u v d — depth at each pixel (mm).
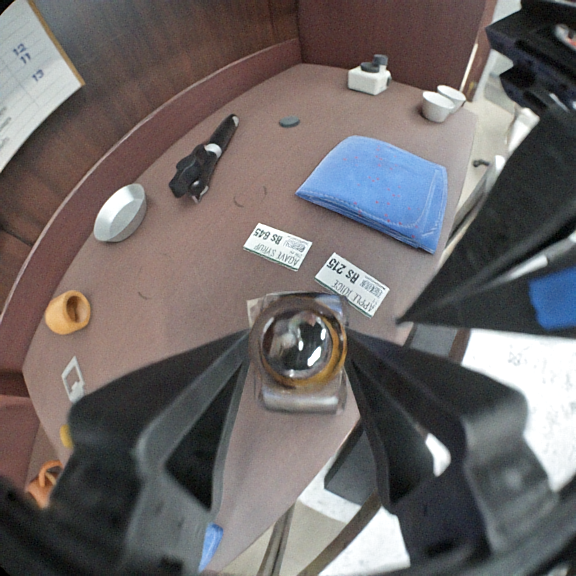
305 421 165
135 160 272
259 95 343
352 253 209
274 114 307
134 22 125
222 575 616
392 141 261
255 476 151
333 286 199
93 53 119
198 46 226
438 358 55
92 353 202
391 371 55
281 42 333
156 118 256
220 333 196
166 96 255
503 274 53
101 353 201
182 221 246
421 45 246
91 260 249
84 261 251
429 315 59
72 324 185
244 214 237
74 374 195
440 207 207
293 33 332
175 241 237
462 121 278
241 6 208
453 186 227
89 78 141
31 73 67
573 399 179
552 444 165
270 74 366
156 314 209
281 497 143
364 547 169
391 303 189
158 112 252
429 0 151
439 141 258
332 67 378
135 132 243
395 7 197
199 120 322
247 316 199
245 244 222
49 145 151
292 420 166
